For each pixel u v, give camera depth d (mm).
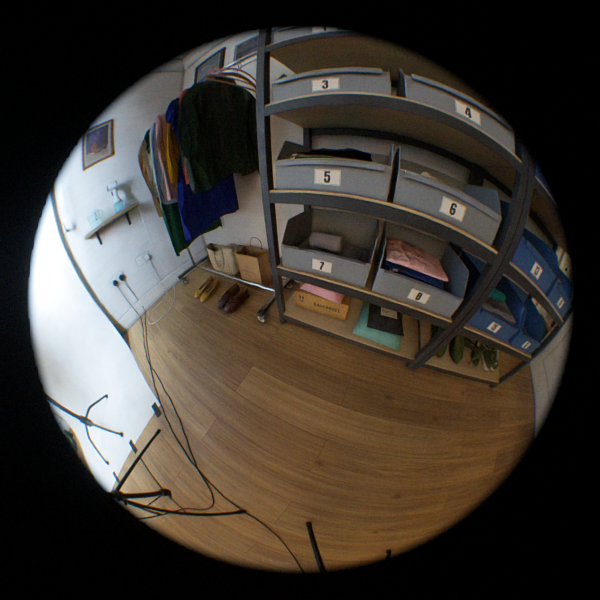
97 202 331
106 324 645
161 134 312
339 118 345
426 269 455
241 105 374
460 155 250
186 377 718
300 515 238
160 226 1016
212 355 842
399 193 334
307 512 251
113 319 755
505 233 170
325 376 769
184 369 752
